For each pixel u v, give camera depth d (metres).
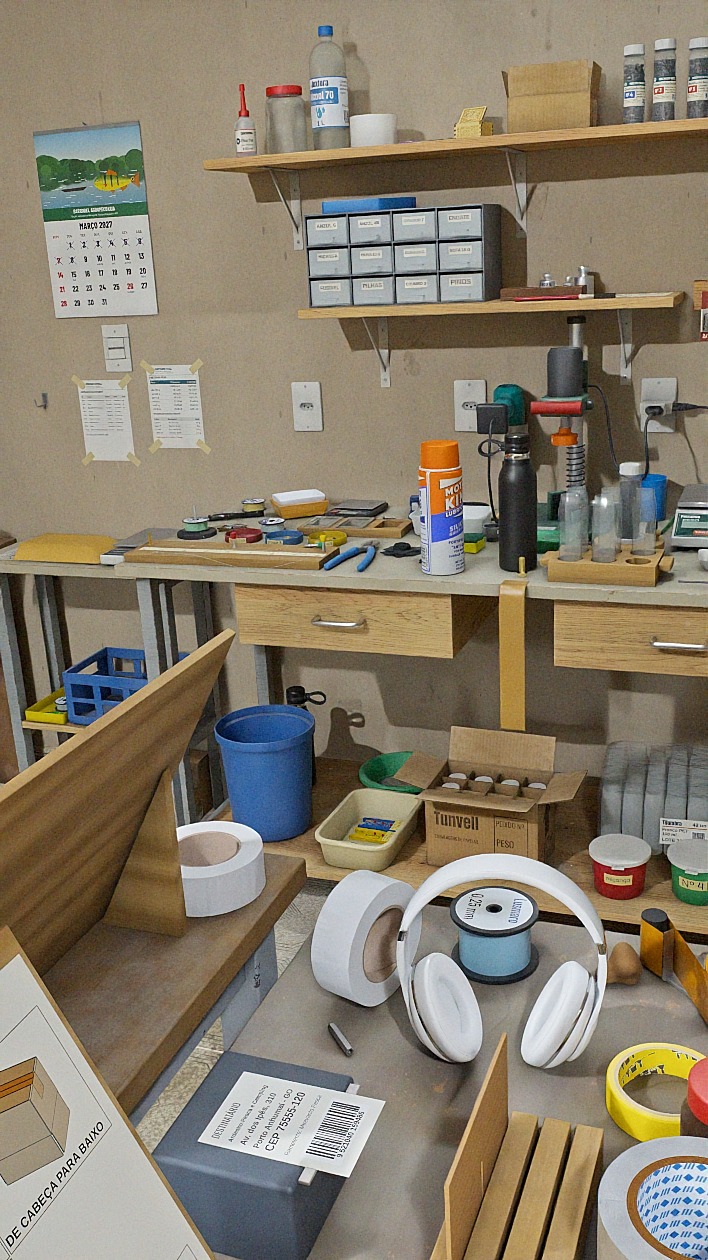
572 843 2.594
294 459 2.908
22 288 3.022
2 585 3.022
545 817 2.466
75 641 3.321
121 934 1.105
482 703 2.940
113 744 0.872
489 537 2.447
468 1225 0.780
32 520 3.241
